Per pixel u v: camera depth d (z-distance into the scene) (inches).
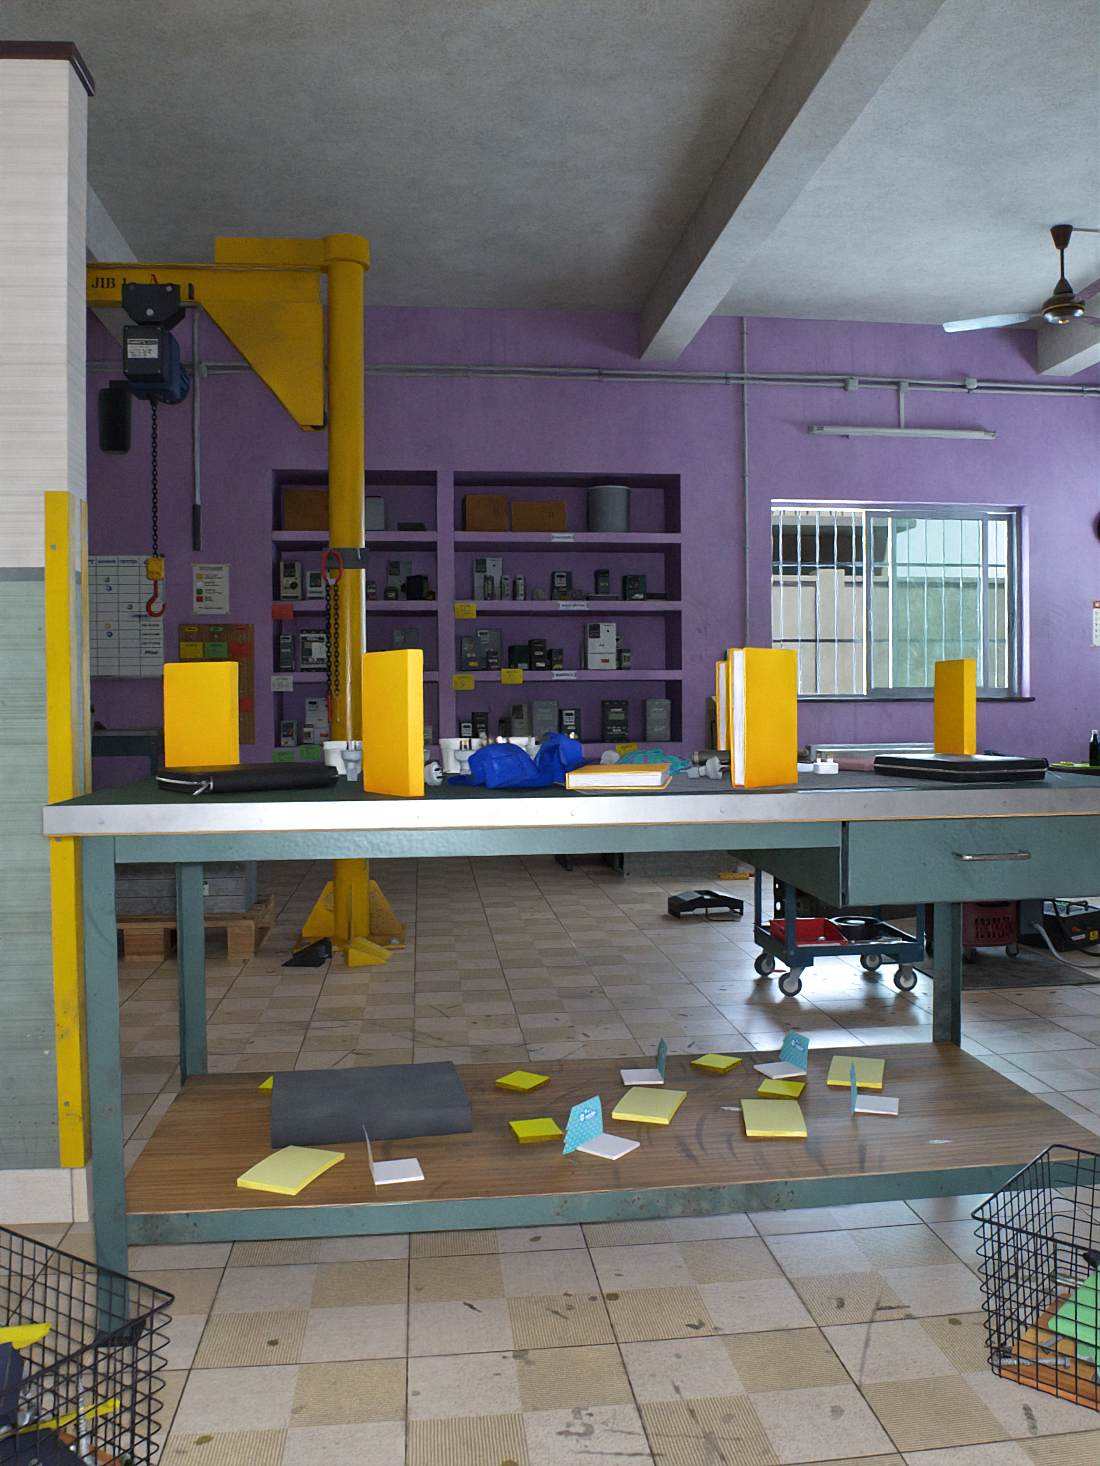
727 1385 61.31
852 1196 70.39
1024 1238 77.64
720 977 154.54
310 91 176.04
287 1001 143.60
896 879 69.37
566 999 143.90
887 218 225.53
